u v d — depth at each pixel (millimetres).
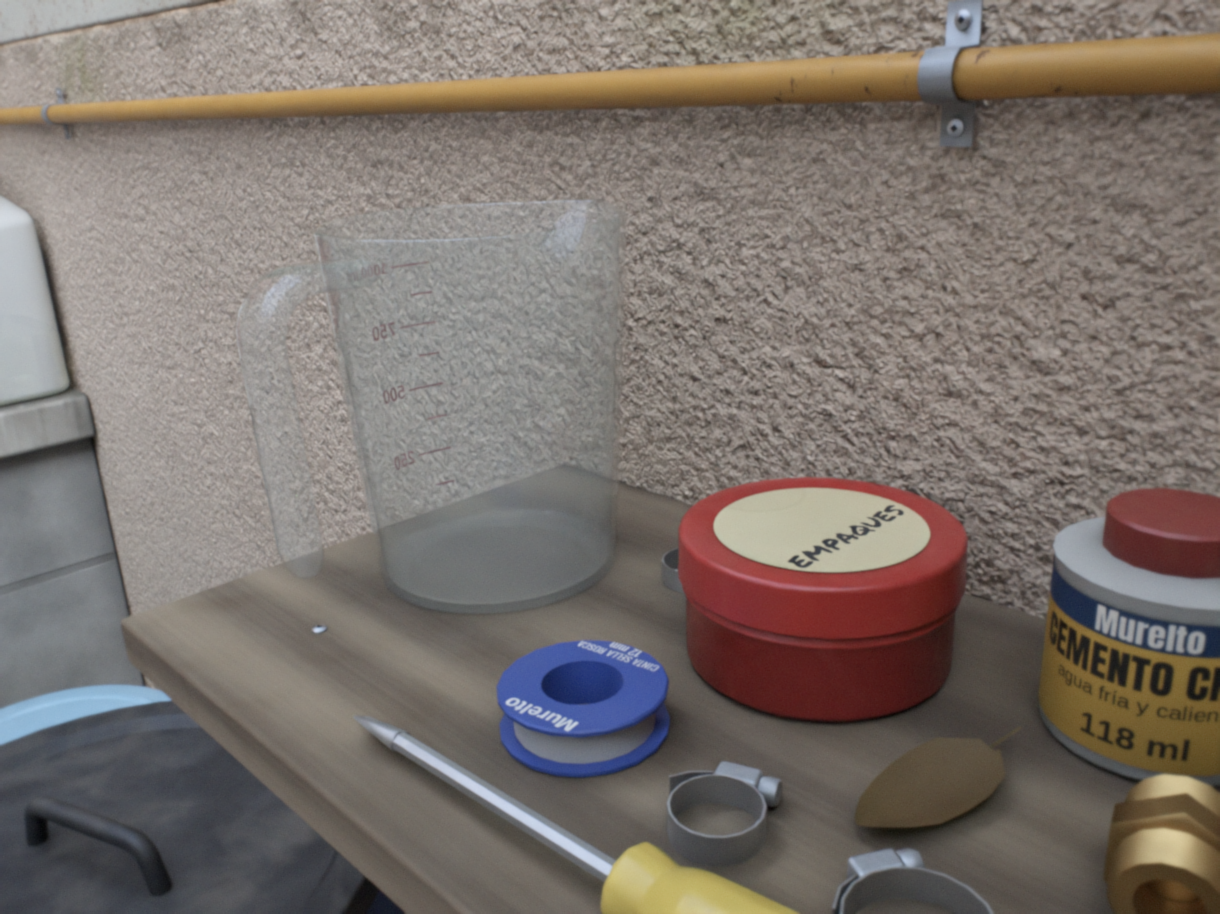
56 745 825
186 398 947
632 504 507
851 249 407
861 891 252
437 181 589
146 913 655
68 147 999
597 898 260
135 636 404
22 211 1097
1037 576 386
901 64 352
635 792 299
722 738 322
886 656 318
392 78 595
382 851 284
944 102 347
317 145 672
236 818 738
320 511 808
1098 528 316
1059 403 363
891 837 277
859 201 399
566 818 290
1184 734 283
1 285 1077
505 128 536
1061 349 358
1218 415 327
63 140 1004
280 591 432
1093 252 342
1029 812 284
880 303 404
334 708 347
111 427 1124
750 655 327
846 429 431
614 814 290
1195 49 289
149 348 982
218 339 862
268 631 400
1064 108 337
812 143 407
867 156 392
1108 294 342
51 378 1130
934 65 342
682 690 349
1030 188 351
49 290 1129
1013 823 280
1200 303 323
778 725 327
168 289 912
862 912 253
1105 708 293
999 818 282
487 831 286
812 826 282
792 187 419
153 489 1078
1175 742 284
